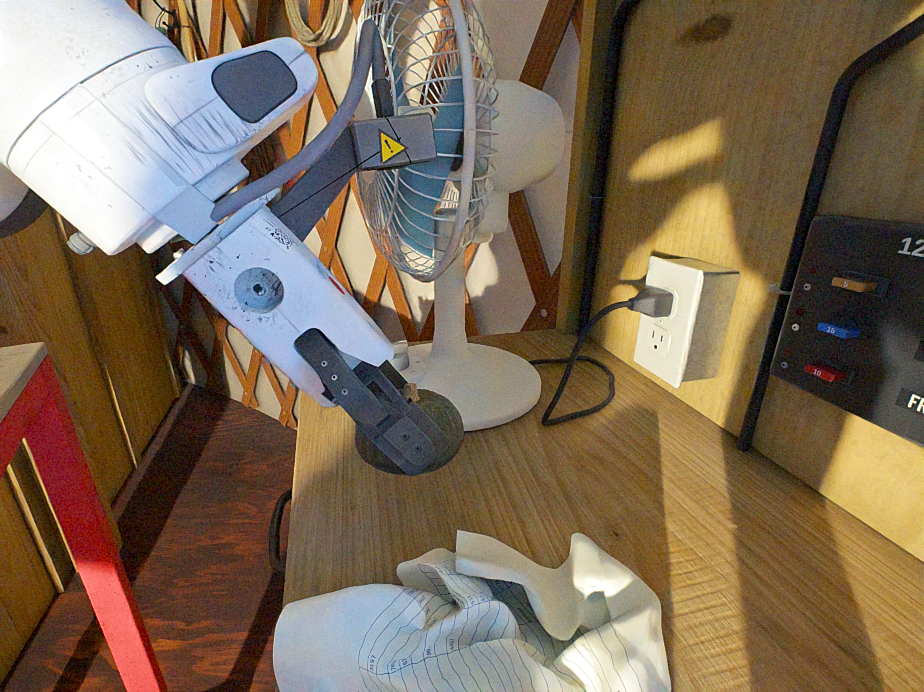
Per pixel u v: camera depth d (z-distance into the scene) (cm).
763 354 39.2
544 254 90.9
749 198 40.6
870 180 31.5
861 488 34.0
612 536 32.9
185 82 18.7
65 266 153.4
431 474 39.4
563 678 21.4
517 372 52.9
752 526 33.9
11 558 116.9
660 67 49.5
